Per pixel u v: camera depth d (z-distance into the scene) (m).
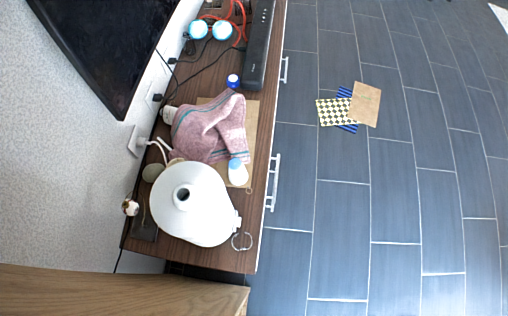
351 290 1.139
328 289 1.147
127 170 0.790
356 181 1.376
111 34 0.503
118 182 0.741
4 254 0.333
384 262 1.187
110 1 0.470
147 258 0.972
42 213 0.438
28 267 0.354
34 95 0.394
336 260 1.205
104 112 0.636
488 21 2.092
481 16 2.121
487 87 1.672
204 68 1.040
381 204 1.316
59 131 0.477
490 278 1.090
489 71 1.752
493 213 1.251
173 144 0.874
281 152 1.457
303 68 1.716
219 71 1.037
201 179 0.566
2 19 0.286
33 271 0.342
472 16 2.102
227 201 0.588
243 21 1.173
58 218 0.487
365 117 1.543
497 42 1.940
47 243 0.450
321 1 2.062
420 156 1.428
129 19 0.558
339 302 1.117
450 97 1.619
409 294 1.107
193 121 0.826
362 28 1.908
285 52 1.782
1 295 0.181
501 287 1.057
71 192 0.531
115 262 0.733
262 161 0.868
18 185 0.374
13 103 0.347
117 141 0.717
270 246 1.245
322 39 1.842
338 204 1.325
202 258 0.739
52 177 0.467
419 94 1.625
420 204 1.306
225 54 1.078
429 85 1.662
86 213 0.591
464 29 1.984
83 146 0.565
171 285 0.716
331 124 1.524
